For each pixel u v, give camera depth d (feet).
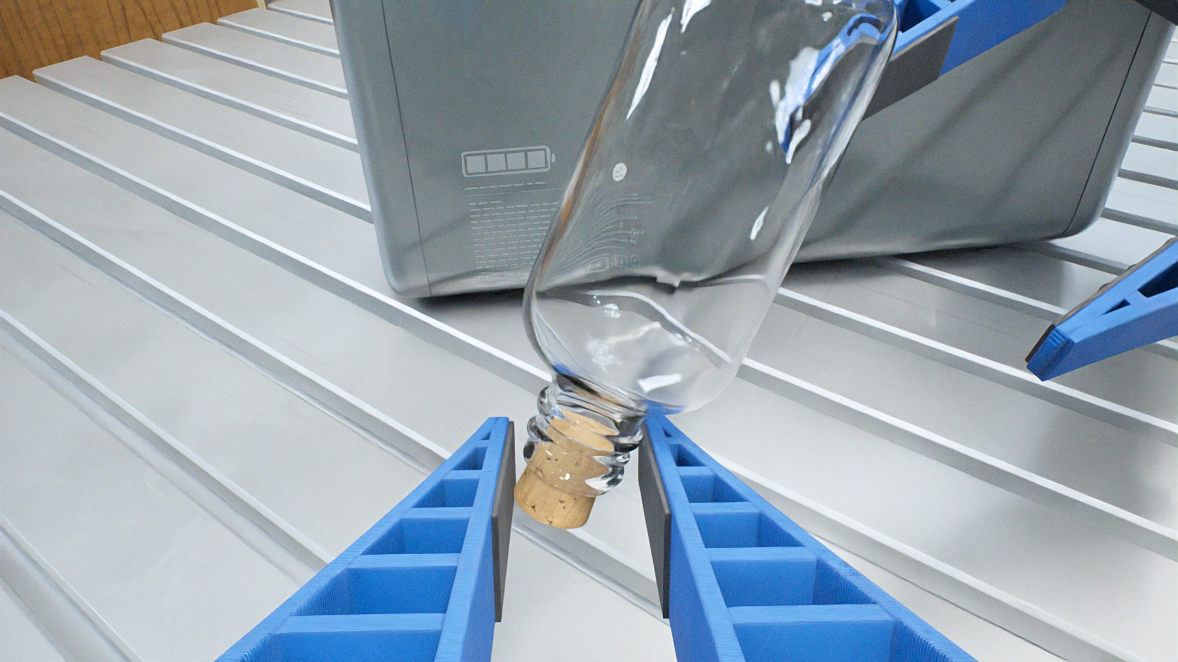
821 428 0.822
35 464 0.808
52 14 2.048
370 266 1.090
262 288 1.053
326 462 0.800
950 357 0.924
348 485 0.775
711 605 0.307
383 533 0.368
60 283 1.075
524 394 0.874
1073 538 0.705
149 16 2.238
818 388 0.872
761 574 0.344
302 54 1.811
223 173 1.331
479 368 0.912
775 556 0.345
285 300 1.030
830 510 0.738
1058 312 0.977
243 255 1.121
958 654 0.276
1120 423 0.842
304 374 0.918
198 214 1.243
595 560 0.728
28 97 1.635
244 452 0.814
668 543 0.396
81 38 2.120
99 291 1.057
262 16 2.060
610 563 0.714
